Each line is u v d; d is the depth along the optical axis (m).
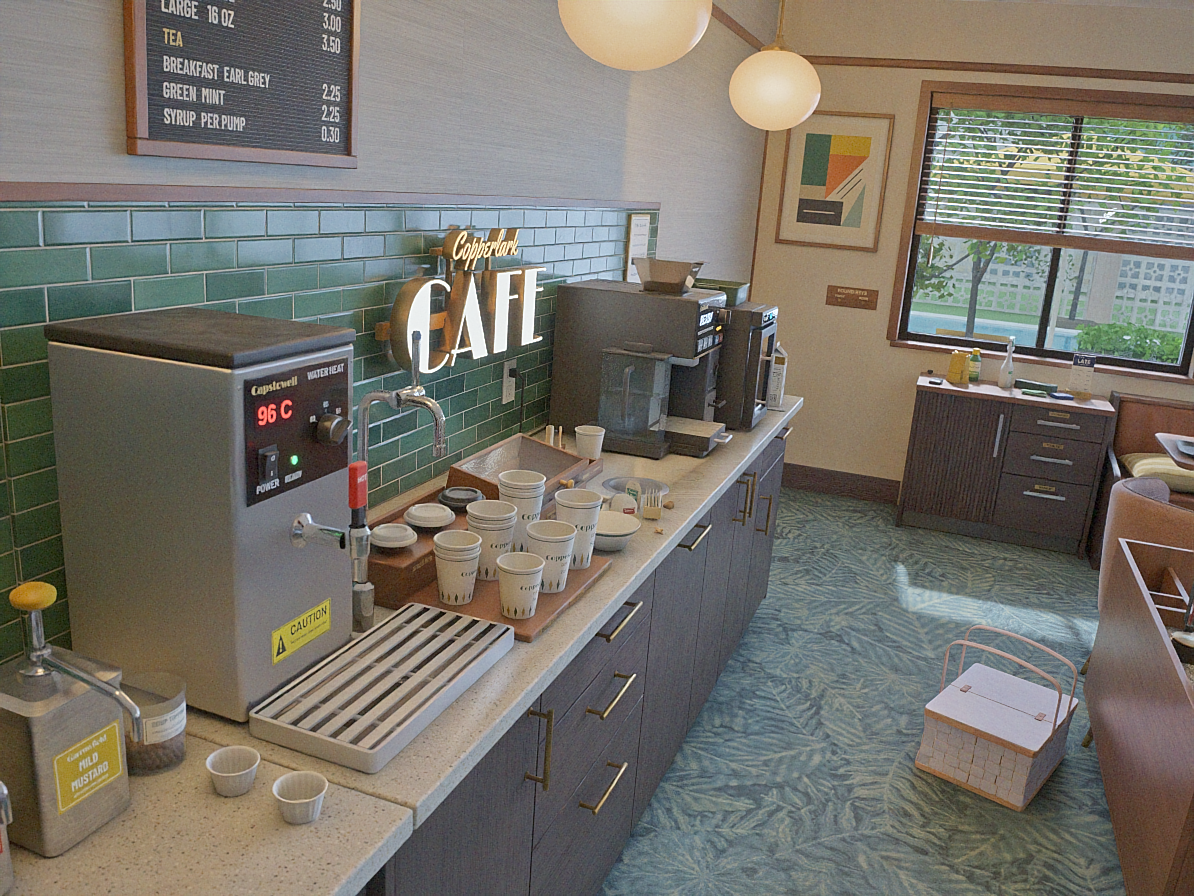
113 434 1.205
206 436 1.150
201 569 1.201
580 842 1.953
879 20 4.992
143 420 1.181
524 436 2.273
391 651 1.477
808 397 5.571
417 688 1.376
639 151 3.416
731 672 3.430
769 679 3.399
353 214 1.882
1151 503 3.219
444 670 1.376
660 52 1.990
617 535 1.934
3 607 1.273
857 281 5.331
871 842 2.547
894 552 4.752
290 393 1.219
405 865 1.220
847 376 5.466
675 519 2.193
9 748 0.957
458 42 2.159
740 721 3.110
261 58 1.562
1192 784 1.829
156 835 1.034
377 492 2.130
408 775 1.182
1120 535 3.343
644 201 3.555
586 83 2.877
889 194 5.170
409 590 1.639
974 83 4.888
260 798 1.114
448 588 1.621
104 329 1.196
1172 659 2.136
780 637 3.735
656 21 1.919
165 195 1.424
